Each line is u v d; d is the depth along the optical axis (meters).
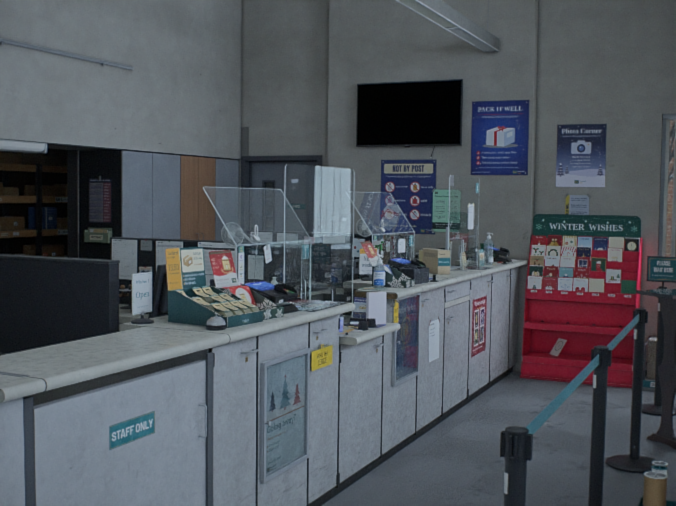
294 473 4.295
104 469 3.002
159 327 3.694
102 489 2.995
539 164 8.396
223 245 5.624
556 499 4.816
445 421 6.522
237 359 3.771
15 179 9.739
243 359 3.817
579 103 8.208
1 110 6.625
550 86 8.313
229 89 9.526
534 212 8.440
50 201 9.554
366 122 8.893
